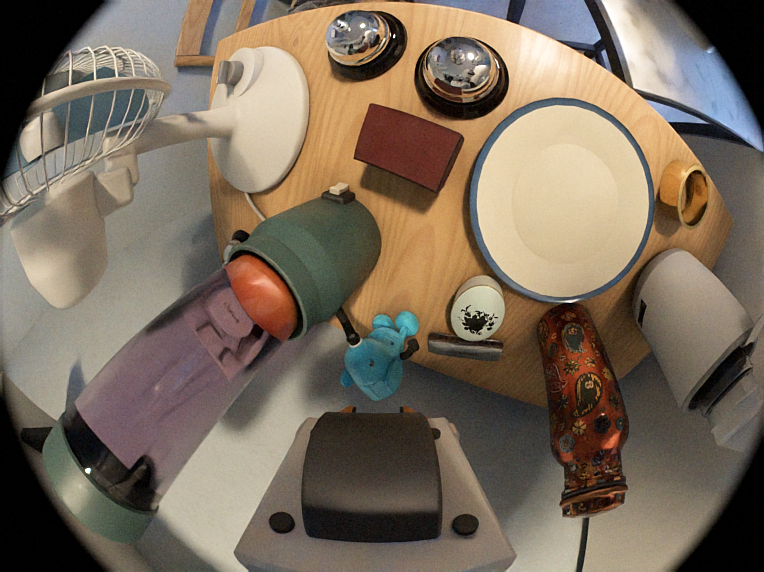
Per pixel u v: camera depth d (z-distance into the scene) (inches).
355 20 3.85
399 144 5.86
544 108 4.63
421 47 5.12
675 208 3.45
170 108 12.55
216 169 11.05
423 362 13.70
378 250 9.88
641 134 3.54
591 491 2.64
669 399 5.08
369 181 8.80
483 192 7.02
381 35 4.48
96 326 7.58
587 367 5.50
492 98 5.26
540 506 7.41
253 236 6.33
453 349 11.12
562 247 7.17
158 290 12.92
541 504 7.51
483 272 9.26
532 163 6.12
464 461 2.16
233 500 5.67
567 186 5.98
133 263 13.69
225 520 4.67
